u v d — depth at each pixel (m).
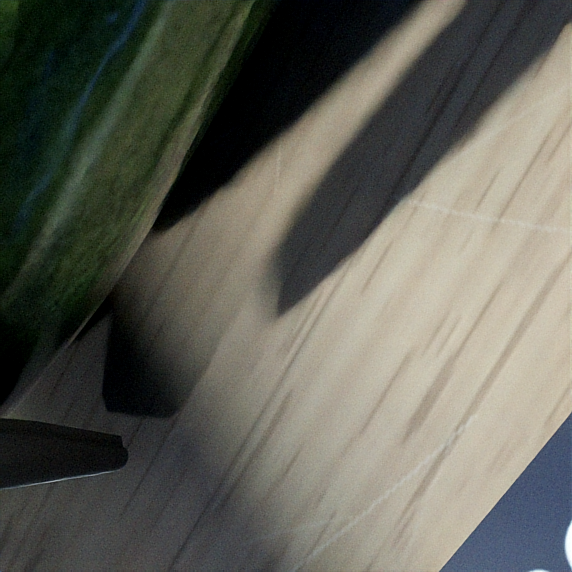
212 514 0.121
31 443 0.110
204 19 0.108
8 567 0.137
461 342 0.107
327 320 0.116
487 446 0.104
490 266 0.107
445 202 0.110
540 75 0.106
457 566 0.102
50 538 0.133
